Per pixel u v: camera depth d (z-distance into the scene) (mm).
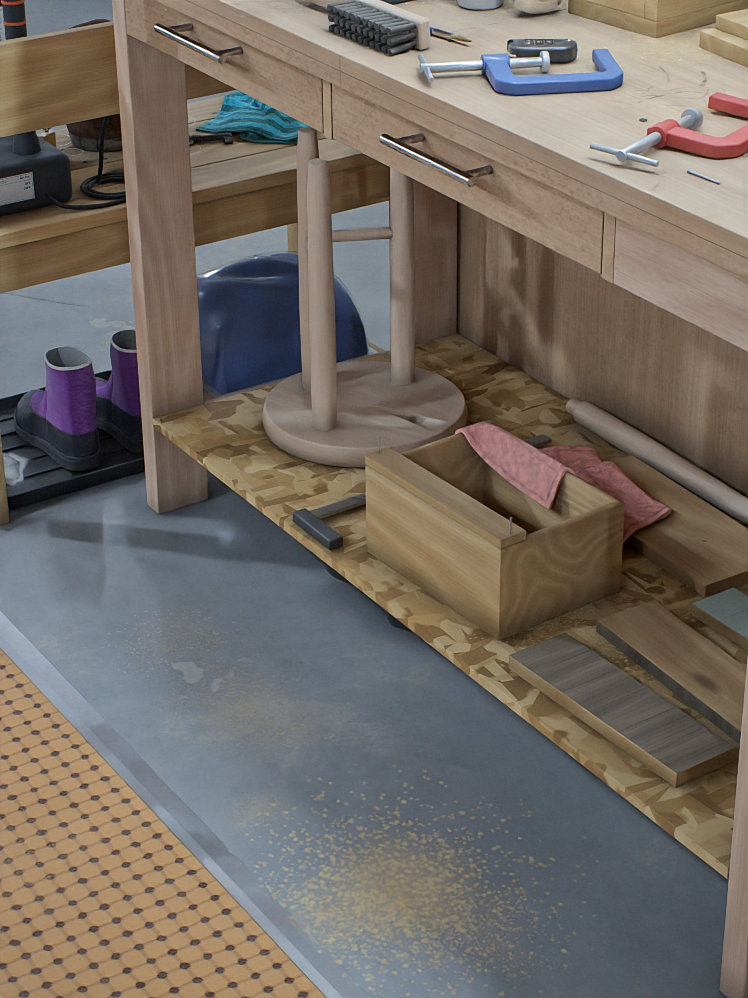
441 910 2446
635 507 2877
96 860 2526
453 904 2452
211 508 3298
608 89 2184
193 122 3494
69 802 2627
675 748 2403
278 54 2424
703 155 2003
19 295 4045
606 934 2408
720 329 2016
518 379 3305
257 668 2899
